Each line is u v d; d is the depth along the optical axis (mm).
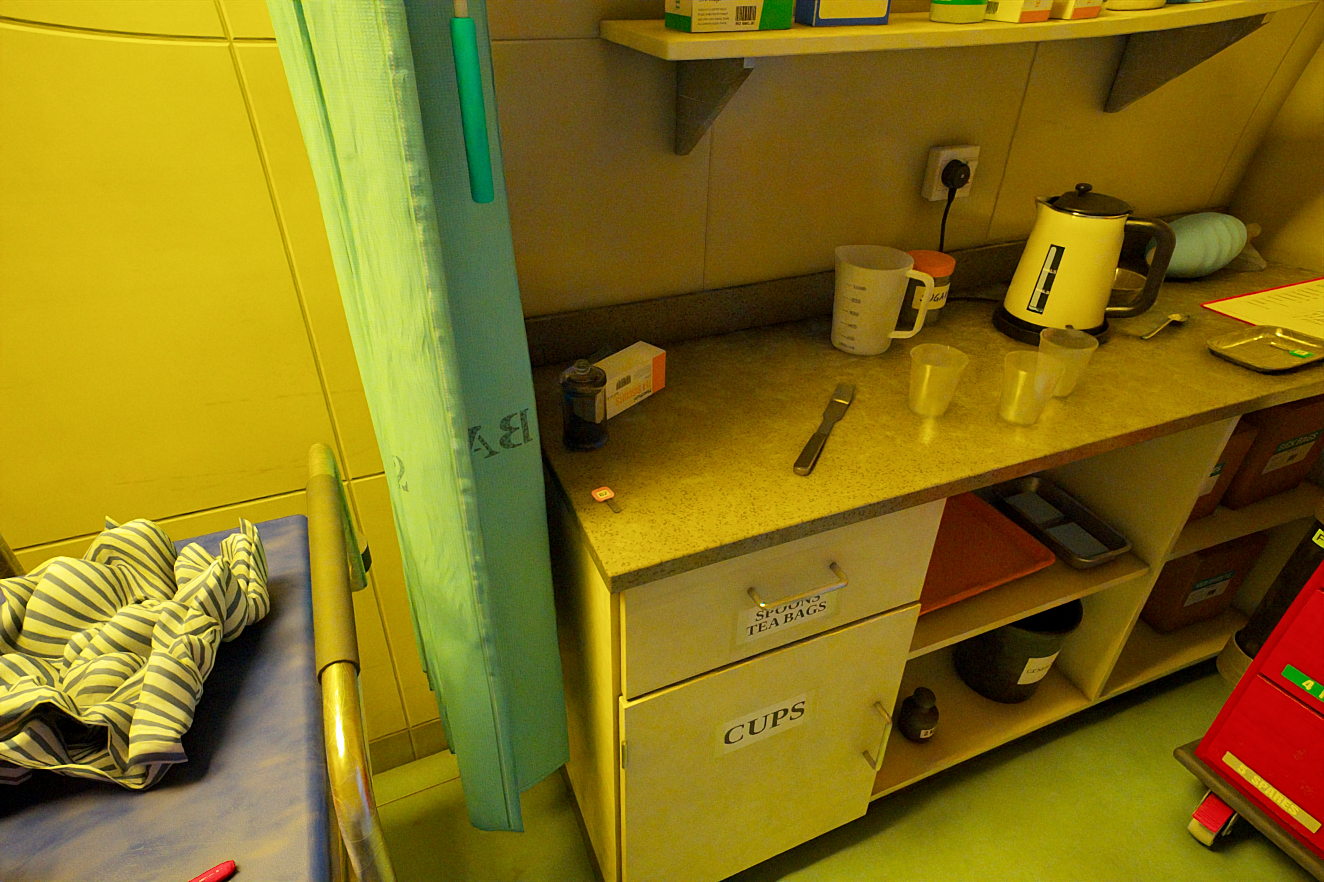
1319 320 1363
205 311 982
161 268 939
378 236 650
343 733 539
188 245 938
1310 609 1189
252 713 716
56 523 1045
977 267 1469
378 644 1368
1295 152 1589
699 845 1186
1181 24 1097
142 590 756
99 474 1033
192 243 938
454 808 1477
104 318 943
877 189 1303
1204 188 1638
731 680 1002
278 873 599
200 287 966
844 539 953
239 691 737
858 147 1246
